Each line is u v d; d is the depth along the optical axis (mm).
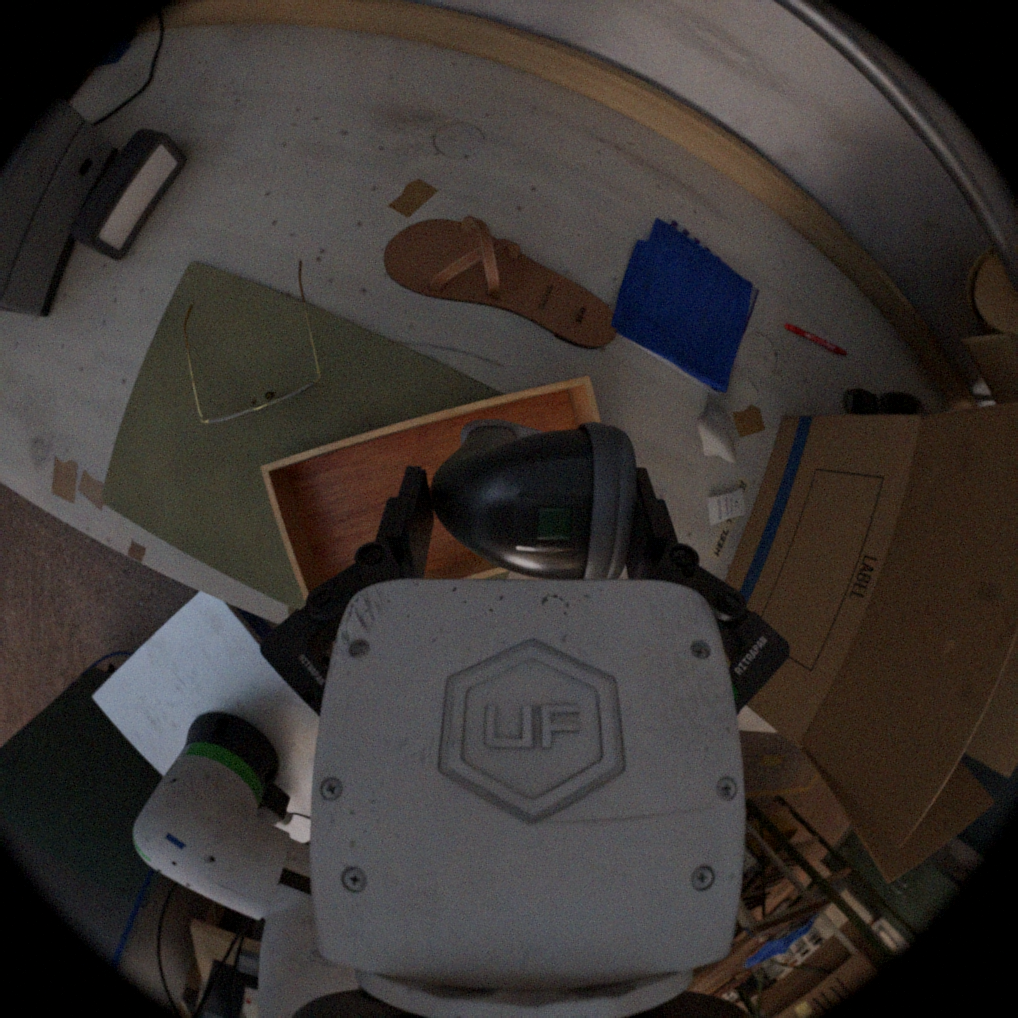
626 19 266
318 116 349
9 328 304
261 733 531
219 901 298
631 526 159
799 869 2243
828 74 213
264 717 531
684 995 57
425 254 394
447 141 382
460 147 385
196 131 320
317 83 338
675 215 435
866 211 371
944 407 575
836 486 381
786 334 482
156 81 281
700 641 99
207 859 308
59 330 328
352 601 112
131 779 821
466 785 76
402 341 412
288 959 255
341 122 356
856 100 222
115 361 355
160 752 509
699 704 86
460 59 360
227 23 277
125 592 1194
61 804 573
